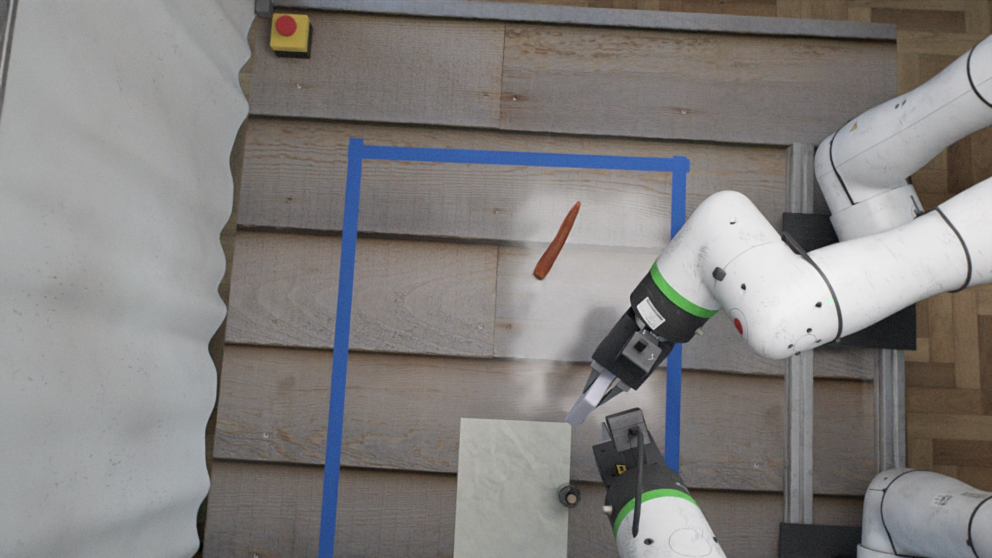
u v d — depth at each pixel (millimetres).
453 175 1626
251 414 1560
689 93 1650
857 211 1332
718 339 1581
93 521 1103
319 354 1576
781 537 1484
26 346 941
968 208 924
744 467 1547
